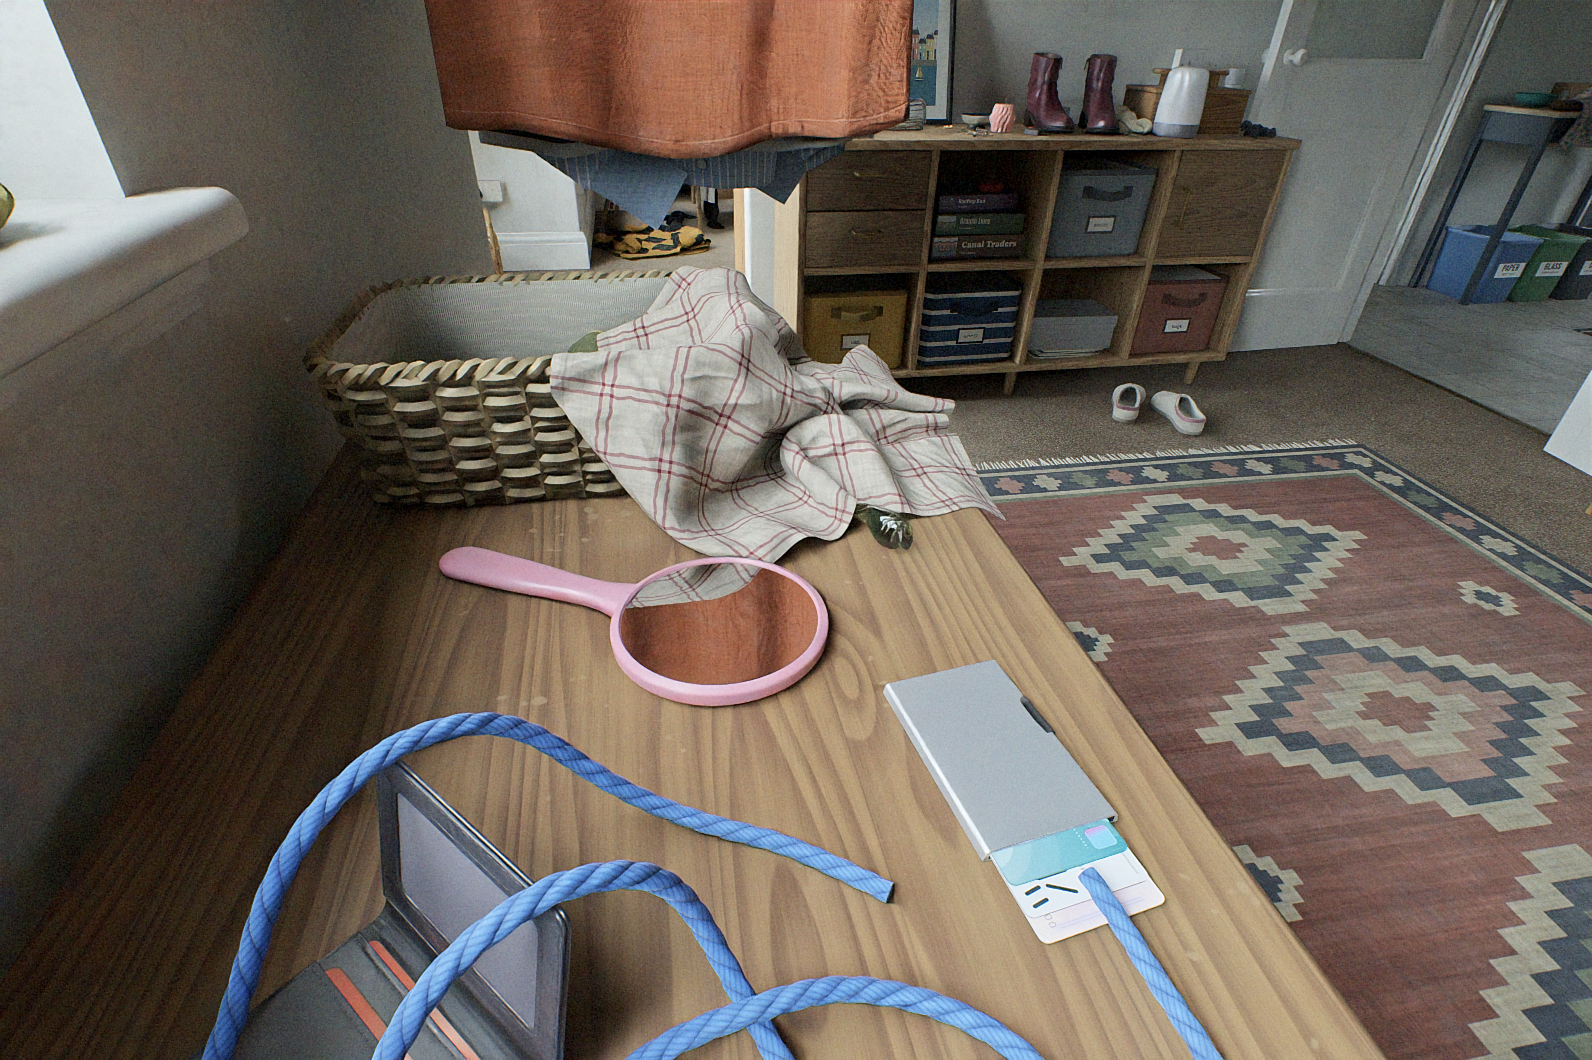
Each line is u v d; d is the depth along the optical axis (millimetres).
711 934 245
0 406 294
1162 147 2239
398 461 491
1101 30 2440
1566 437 2300
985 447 2314
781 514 517
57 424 343
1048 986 270
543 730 286
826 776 342
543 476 516
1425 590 1754
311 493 589
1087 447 2329
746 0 662
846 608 441
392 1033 194
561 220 3732
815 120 730
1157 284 2523
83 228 347
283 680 384
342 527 498
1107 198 2300
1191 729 1388
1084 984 270
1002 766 342
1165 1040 256
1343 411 2597
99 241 332
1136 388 2523
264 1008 253
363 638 411
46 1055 245
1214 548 1878
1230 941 284
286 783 333
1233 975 274
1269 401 2654
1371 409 2617
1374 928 1085
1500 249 3545
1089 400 2626
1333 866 1165
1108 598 1704
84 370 345
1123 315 2579
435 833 243
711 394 489
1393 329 3341
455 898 245
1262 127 2333
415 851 255
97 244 330
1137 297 2498
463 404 472
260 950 232
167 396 423
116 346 366
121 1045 248
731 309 550
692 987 267
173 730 356
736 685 371
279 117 591
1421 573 1810
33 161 388
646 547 488
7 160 386
